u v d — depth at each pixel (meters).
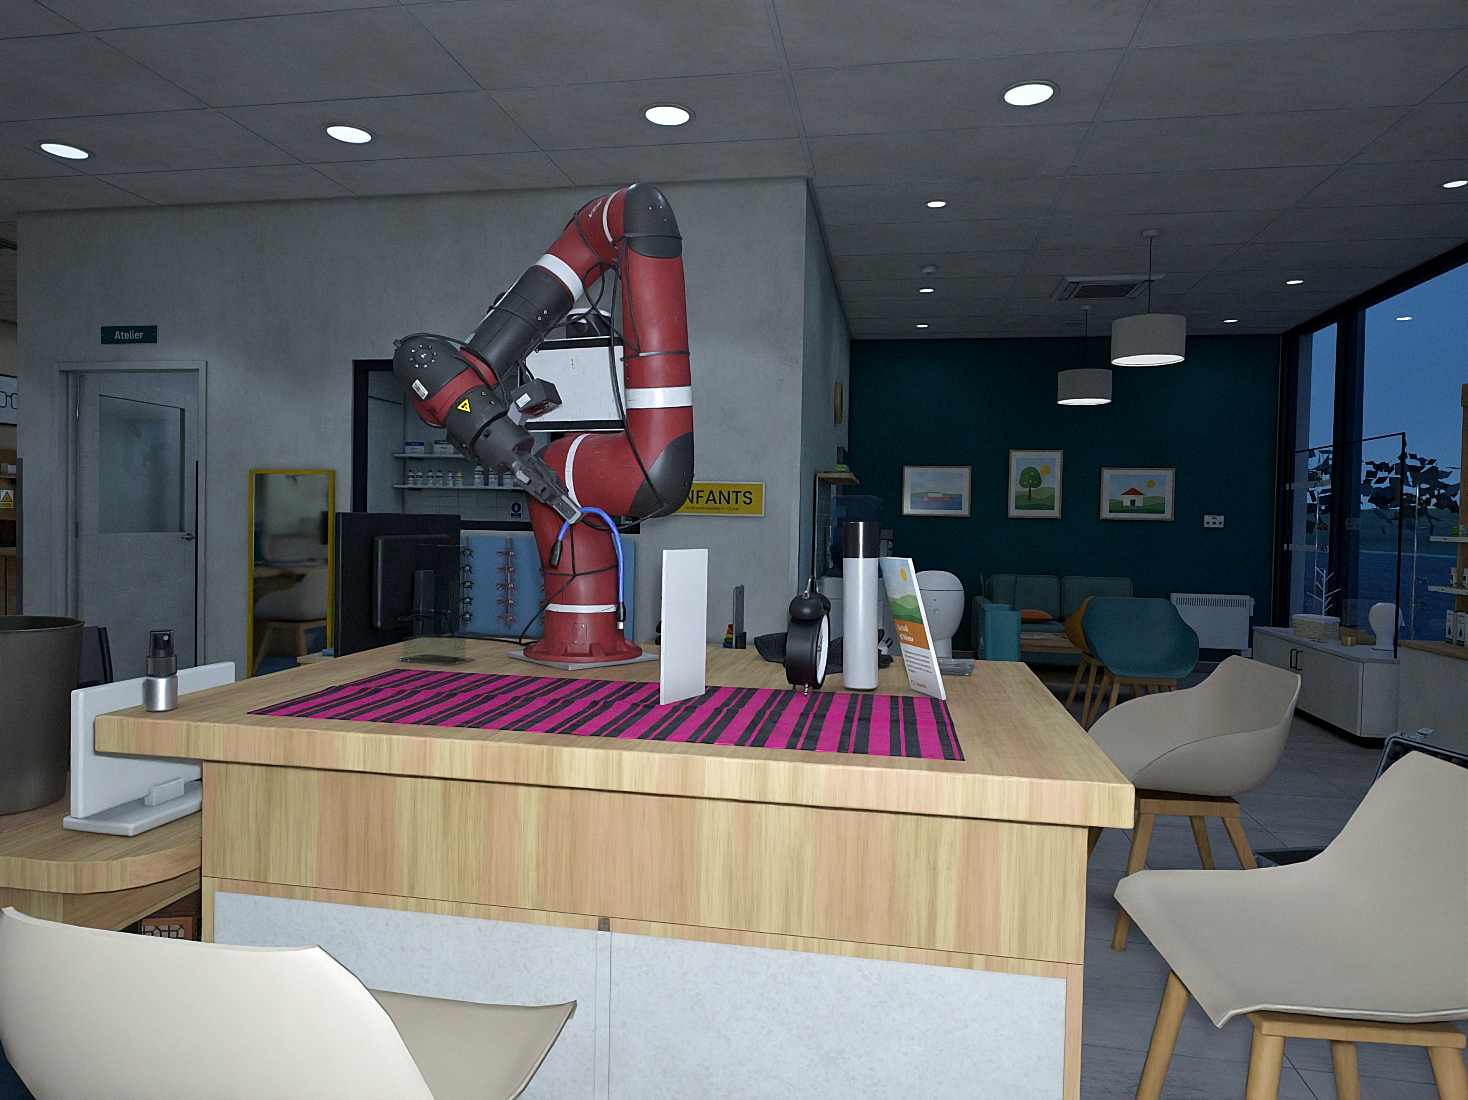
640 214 1.389
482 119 3.865
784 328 4.470
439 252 4.779
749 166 4.319
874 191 4.612
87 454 5.328
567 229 1.519
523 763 1.025
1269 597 7.795
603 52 3.286
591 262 1.510
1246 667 2.997
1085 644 5.638
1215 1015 1.116
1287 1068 2.112
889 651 5.123
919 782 0.948
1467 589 4.751
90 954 0.714
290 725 1.090
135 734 1.112
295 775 1.209
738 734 1.086
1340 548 6.698
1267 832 3.757
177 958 0.698
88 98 3.743
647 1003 1.132
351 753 1.062
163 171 4.533
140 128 4.029
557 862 1.147
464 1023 1.048
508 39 3.209
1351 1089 1.404
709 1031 1.119
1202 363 7.852
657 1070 1.132
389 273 4.831
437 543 2.252
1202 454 7.866
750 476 4.514
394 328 4.833
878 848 1.076
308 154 4.284
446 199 4.767
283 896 1.216
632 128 3.924
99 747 1.122
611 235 1.427
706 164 4.306
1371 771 4.749
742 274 4.501
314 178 4.593
